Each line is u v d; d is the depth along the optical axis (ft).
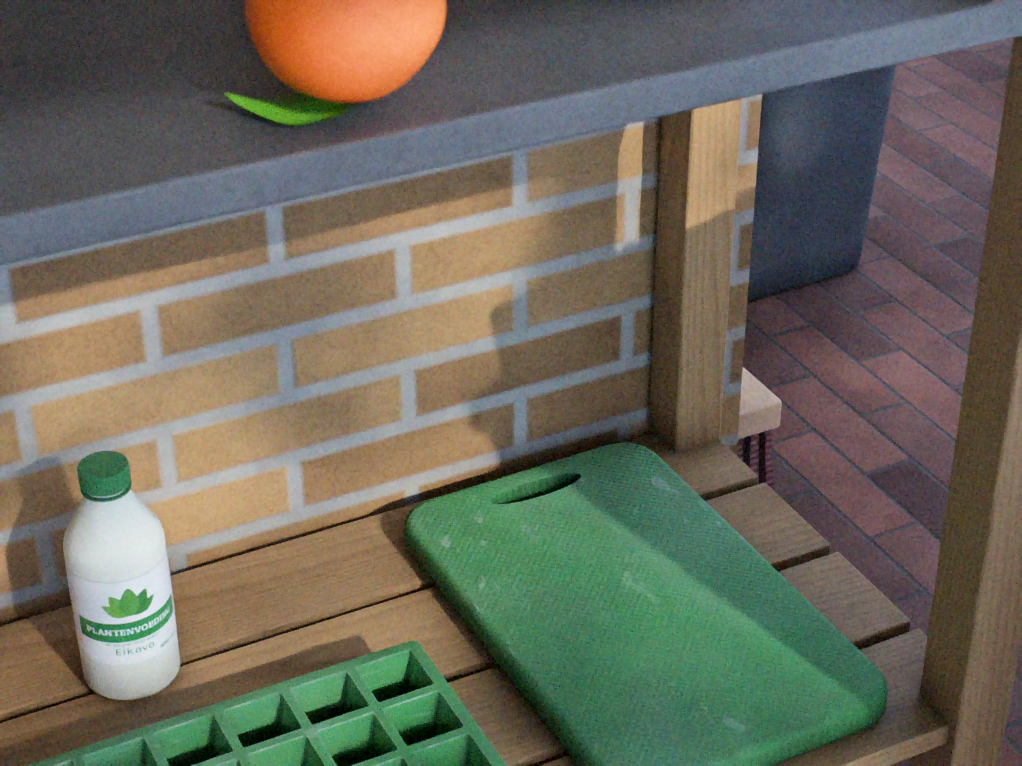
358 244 5.229
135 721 4.894
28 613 5.320
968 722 4.848
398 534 5.549
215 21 3.569
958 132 9.613
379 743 4.678
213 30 3.532
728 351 6.060
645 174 5.565
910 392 7.615
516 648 4.987
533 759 4.791
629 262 5.698
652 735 4.713
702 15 3.586
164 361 5.127
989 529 4.513
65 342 4.963
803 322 8.069
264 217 5.054
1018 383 4.298
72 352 4.986
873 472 7.158
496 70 3.376
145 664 4.901
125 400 5.130
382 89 3.108
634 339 5.854
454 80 3.340
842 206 8.169
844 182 8.100
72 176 3.034
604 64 3.396
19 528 5.173
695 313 5.646
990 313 4.303
